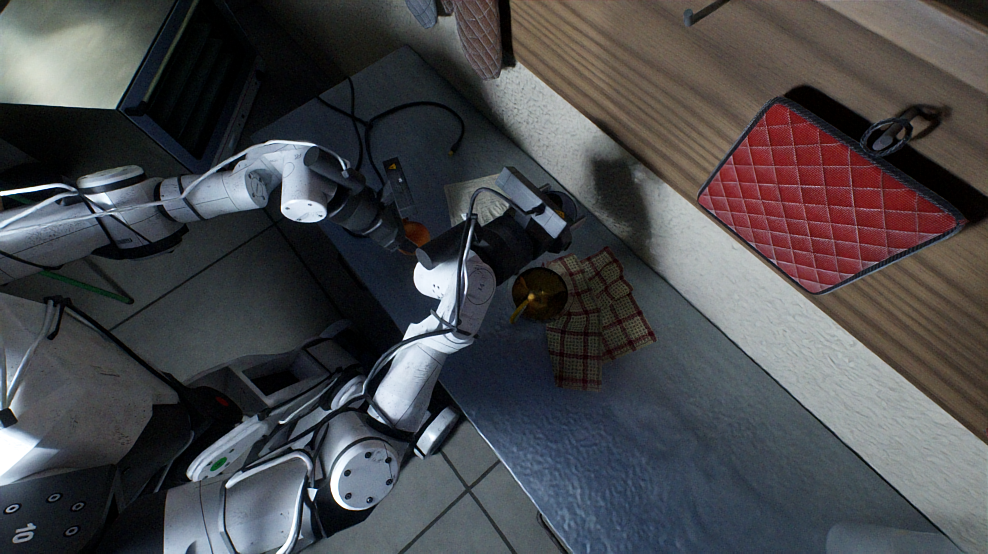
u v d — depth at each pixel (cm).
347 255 92.7
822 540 70.4
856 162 39.3
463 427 159.2
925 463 64.4
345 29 155.2
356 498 47.0
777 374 79.4
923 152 38.2
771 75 44.3
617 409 79.0
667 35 50.8
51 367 45.1
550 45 68.4
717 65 48.2
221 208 65.5
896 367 54.9
